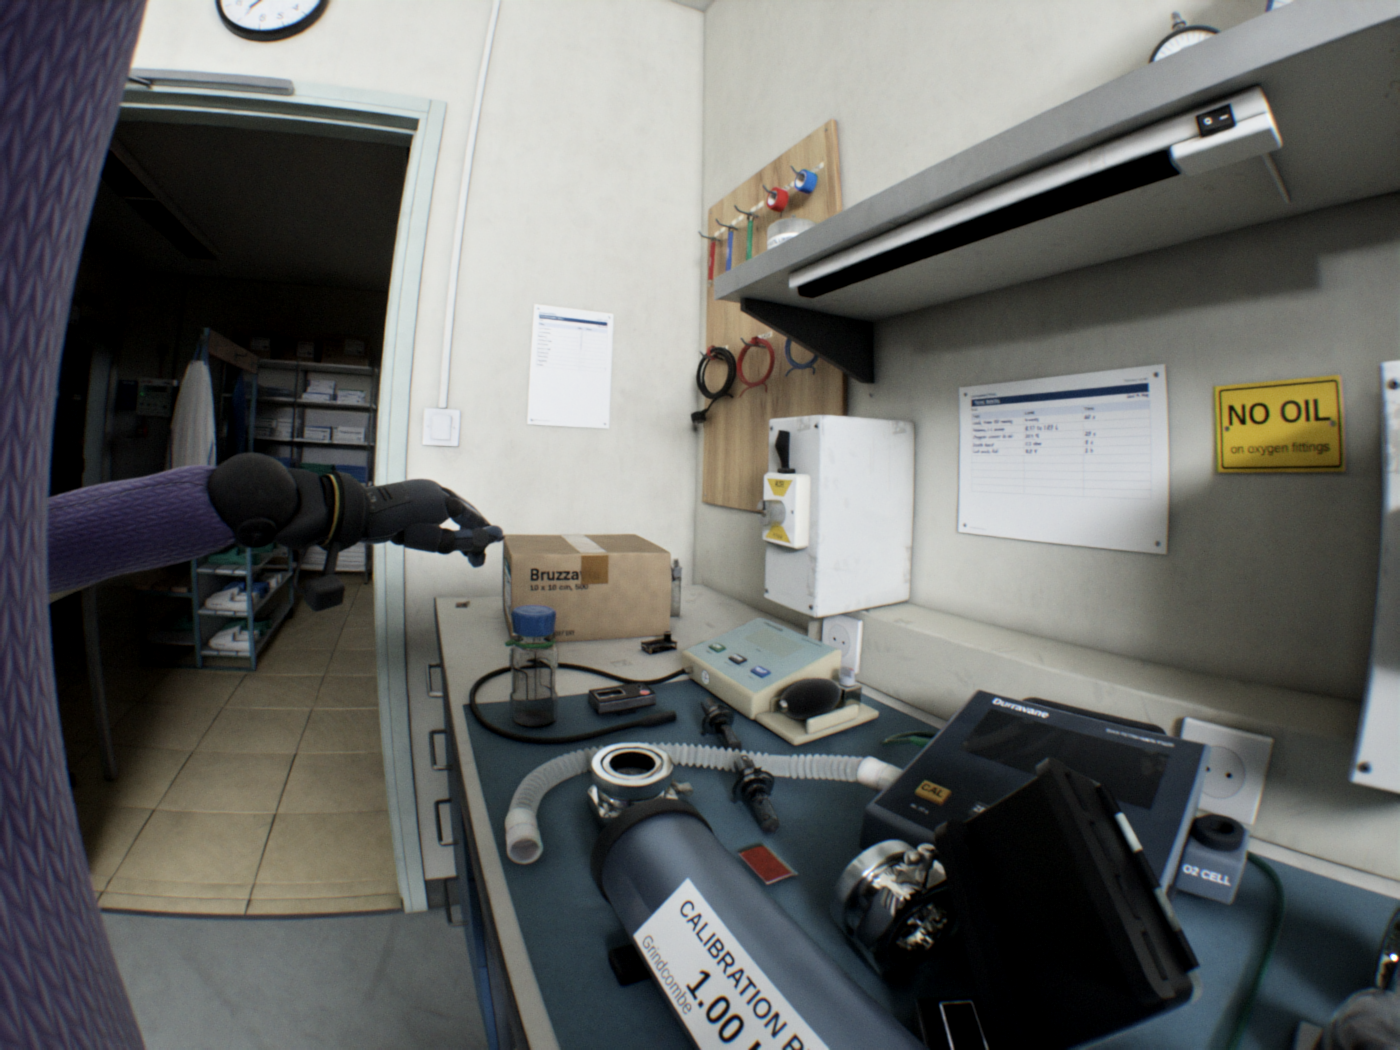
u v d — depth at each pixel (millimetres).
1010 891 230
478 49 1335
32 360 79
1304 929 174
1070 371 616
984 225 451
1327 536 335
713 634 1022
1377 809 199
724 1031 170
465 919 846
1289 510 372
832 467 770
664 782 435
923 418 838
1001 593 680
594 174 1459
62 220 83
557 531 1356
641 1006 238
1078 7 568
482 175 1328
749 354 1288
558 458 1371
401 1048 681
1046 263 600
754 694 649
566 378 1388
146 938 725
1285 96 231
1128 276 545
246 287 4463
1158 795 286
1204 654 429
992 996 176
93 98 83
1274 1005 136
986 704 464
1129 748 341
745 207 1338
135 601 2934
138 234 3191
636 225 1503
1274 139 236
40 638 80
